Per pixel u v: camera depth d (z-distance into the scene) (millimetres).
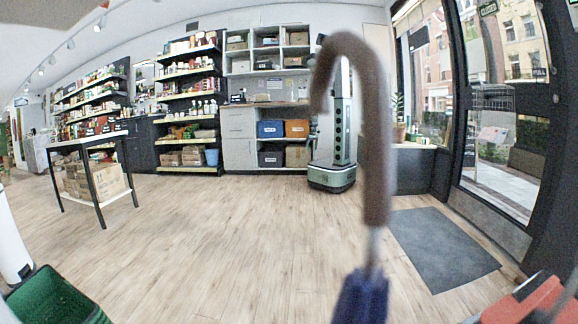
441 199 1489
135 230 1212
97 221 1235
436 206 1437
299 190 2030
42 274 289
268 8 2397
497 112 811
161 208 1604
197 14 2418
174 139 2501
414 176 1680
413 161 1649
